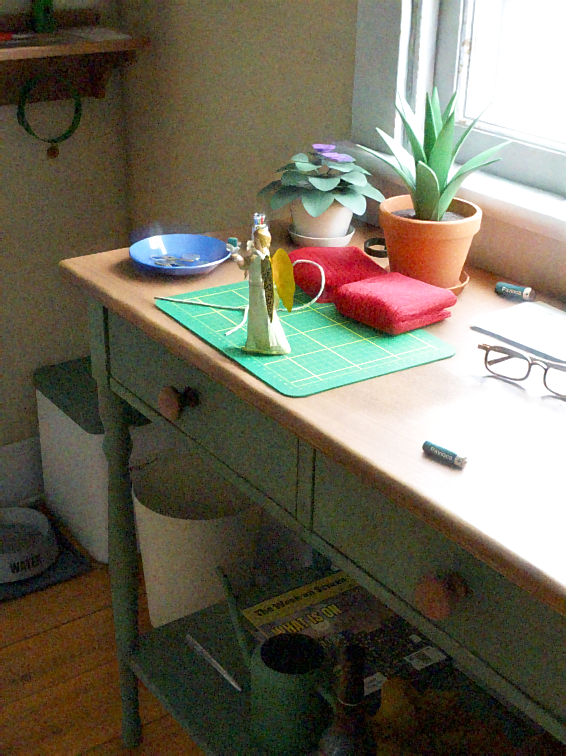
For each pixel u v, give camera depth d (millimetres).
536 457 967
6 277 2160
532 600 866
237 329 1208
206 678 1599
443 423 1021
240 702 1555
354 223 1578
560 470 947
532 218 1310
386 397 1068
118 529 1547
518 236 1373
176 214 2107
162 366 1302
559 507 892
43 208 2153
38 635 1975
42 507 2361
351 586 1788
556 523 870
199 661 1632
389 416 1031
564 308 1293
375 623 1703
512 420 1030
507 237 1388
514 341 1200
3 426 2278
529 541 847
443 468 946
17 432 2304
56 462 2219
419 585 924
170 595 1908
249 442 1175
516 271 1389
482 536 855
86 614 2033
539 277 1360
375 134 1550
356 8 1547
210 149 1952
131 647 1642
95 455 2059
